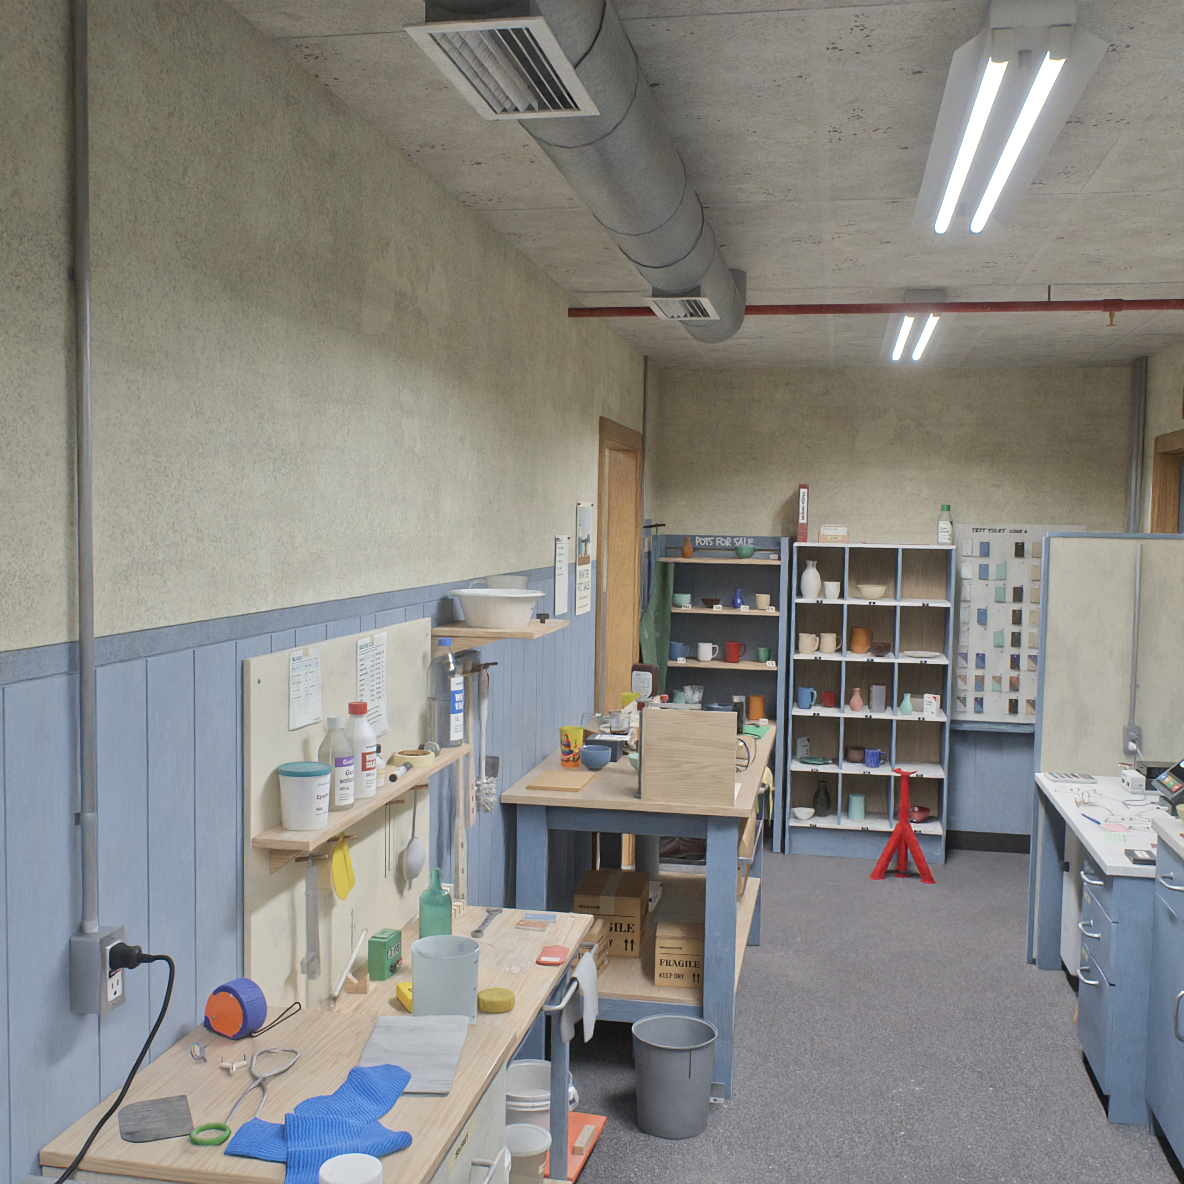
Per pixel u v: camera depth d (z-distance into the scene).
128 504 1.779
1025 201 3.173
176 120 1.875
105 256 1.706
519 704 4.027
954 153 2.604
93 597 1.702
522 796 3.802
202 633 1.997
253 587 2.167
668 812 3.723
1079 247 3.688
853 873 6.244
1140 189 3.042
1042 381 6.515
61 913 1.651
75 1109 1.695
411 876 2.880
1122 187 3.027
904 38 2.118
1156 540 4.824
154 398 1.838
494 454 3.650
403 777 2.665
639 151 2.105
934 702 6.412
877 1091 3.858
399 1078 1.810
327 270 2.437
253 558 2.164
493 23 1.426
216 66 1.988
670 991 3.888
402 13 2.048
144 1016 1.861
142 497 1.814
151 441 1.833
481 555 3.548
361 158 2.590
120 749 1.777
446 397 3.192
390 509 2.818
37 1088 1.612
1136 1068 3.658
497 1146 1.979
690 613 6.928
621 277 4.266
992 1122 3.670
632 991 3.883
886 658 6.427
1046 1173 3.387
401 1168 1.584
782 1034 4.274
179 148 1.886
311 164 2.350
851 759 6.665
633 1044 3.640
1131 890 3.629
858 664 6.768
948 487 6.635
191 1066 1.865
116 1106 1.589
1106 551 4.860
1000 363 6.381
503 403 3.730
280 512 2.263
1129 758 4.893
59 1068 1.657
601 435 5.208
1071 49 2.010
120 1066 1.801
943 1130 3.617
